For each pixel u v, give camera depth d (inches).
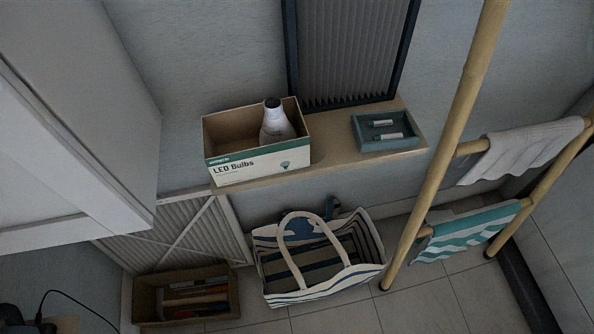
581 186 28.38
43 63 8.72
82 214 13.54
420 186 40.31
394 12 15.85
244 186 18.23
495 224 31.94
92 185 11.53
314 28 15.65
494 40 14.17
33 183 11.05
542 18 19.18
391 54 18.46
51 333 18.42
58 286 26.29
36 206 12.41
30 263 23.49
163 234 34.32
